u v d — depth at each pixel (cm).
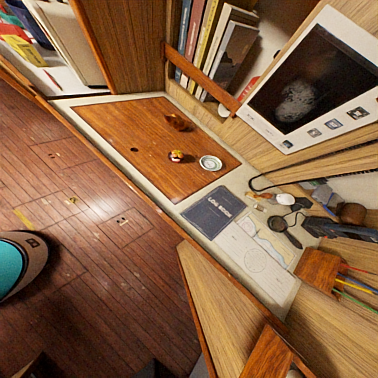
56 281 71.0
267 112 26.9
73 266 75.4
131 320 73.3
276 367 17.6
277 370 17.4
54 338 62.9
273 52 32.1
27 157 91.5
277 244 33.7
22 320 62.3
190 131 42.3
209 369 25.7
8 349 58.0
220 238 29.5
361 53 15.2
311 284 28.5
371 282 25.6
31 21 32.5
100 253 81.5
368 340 19.9
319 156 26.1
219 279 46.1
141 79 39.1
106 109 35.8
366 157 22.8
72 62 29.6
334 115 20.5
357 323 21.9
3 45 34.4
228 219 31.2
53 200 85.6
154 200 29.2
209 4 24.1
